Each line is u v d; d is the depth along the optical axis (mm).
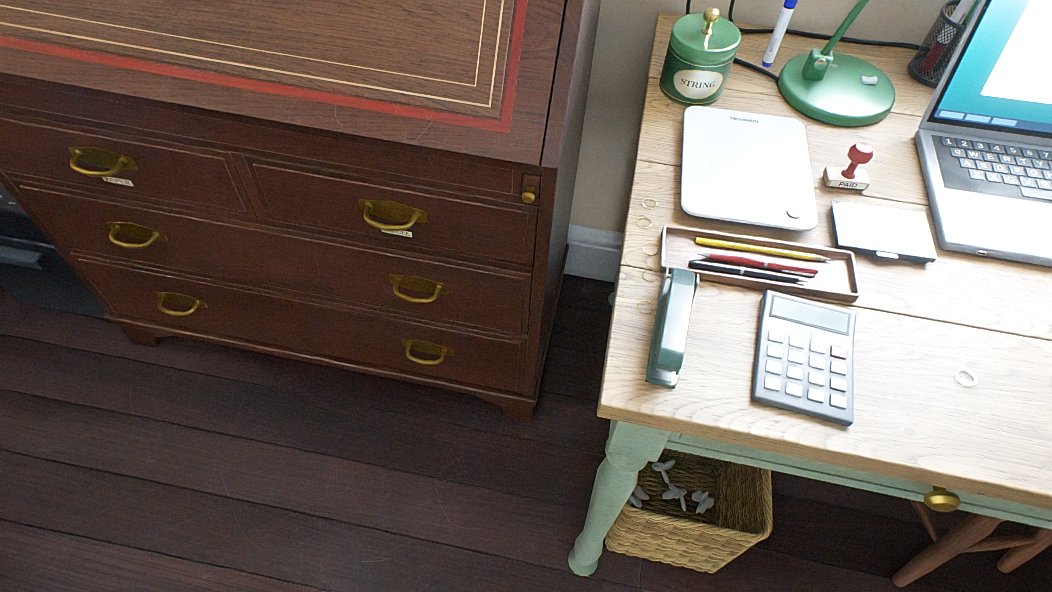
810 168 880
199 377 1521
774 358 707
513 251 1020
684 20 948
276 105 874
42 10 878
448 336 1256
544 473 1414
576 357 1592
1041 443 672
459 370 1353
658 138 933
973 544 1204
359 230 1056
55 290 1521
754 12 1130
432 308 1191
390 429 1461
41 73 908
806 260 801
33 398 1476
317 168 967
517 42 807
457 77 827
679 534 1139
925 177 891
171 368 1533
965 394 702
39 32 888
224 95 880
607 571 1300
